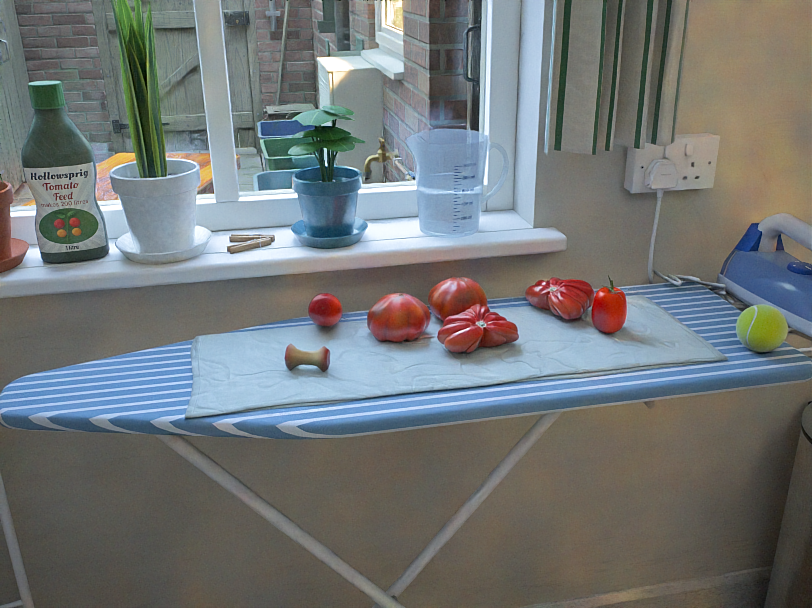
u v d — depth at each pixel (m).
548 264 1.392
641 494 1.634
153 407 1.006
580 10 1.113
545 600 1.694
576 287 1.223
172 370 1.097
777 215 1.274
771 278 1.248
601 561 1.683
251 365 1.101
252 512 1.466
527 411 1.011
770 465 1.674
